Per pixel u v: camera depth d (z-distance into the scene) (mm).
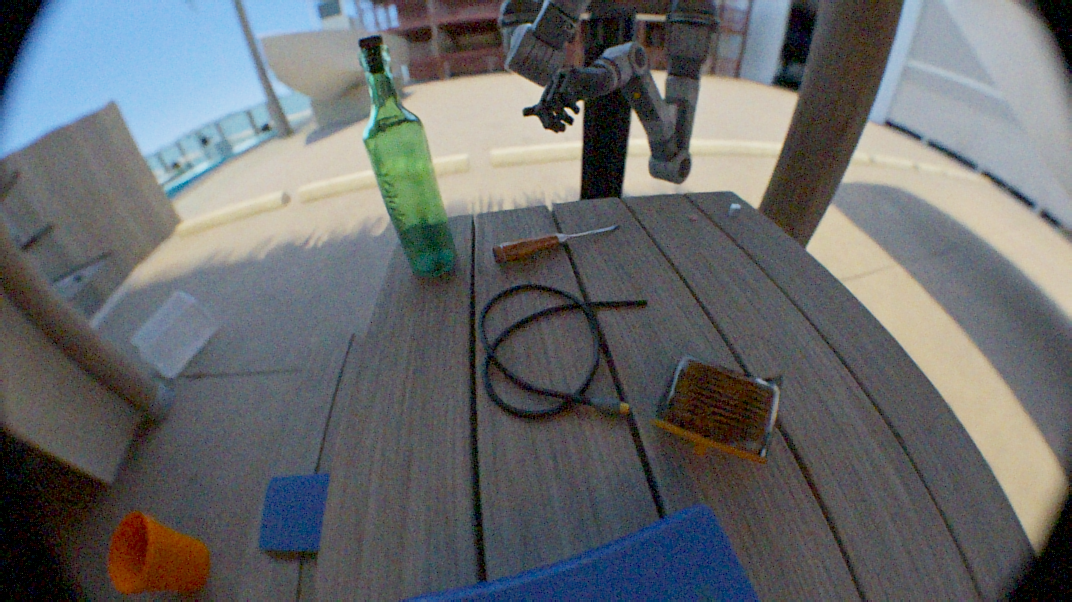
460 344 324
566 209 540
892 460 173
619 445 235
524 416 255
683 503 194
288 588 288
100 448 540
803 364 272
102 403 618
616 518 191
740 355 293
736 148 2906
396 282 408
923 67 5228
